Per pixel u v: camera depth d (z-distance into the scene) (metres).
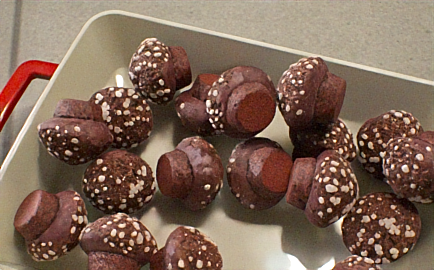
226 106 0.495
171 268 0.454
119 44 0.587
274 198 0.512
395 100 0.533
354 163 0.549
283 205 0.531
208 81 0.534
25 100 0.608
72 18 0.659
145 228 0.483
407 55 0.617
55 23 0.656
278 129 0.569
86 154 0.494
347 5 0.652
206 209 0.532
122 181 0.496
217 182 0.496
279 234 0.518
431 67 0.608
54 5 0.669
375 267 0.452
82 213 0.487
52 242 0.471
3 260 0.476
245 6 0.657
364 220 0.466
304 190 0.467
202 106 0.528
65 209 0.479
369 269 0.448
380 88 0.531
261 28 0.641
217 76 0.552
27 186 0.512
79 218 0.479
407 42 0.625
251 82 0.497
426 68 0.608
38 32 0.651
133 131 0.535
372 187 0.536
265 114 0.492
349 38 0.630
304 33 0.636
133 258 0.469
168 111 0.584
